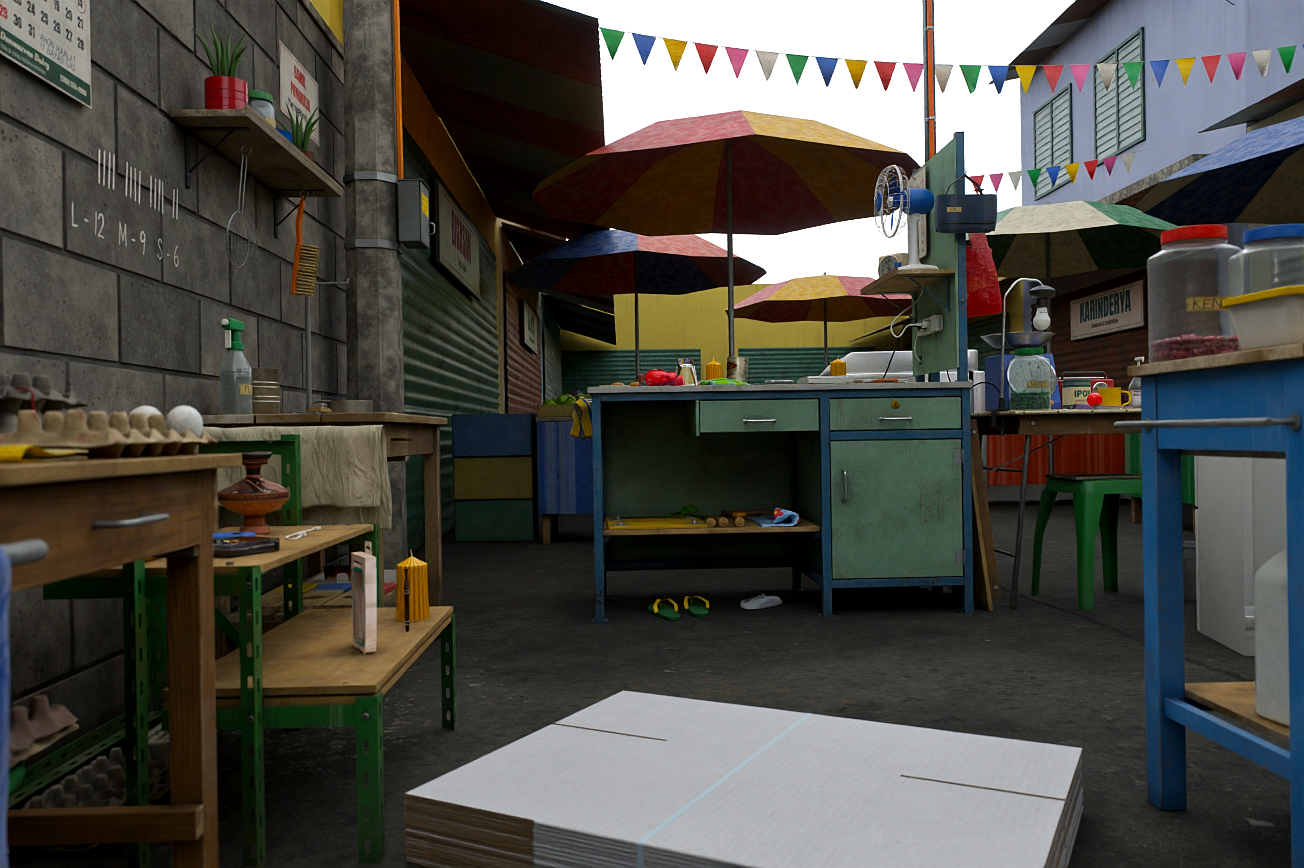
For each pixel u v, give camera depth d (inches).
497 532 237.30
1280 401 52.59
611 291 382.79
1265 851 58.40
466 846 56.57
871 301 467.95
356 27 138.71
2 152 66.89
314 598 98.59
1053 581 162.10
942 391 134.48
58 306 73.31
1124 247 329.75
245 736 58.54
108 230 80.68
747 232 270.98
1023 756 63.70
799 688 97.20
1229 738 57.78
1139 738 79.91
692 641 119.97
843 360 165.91
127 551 43.95
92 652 77.15
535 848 54.21
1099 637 118.45
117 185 82.23
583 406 140.90
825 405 133.87
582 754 65.37
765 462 158.11
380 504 91.34
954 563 134.65
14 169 68.19
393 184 140.68
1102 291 450.69
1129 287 426.76
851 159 231.28
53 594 58.22
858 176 236.87
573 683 100.61
